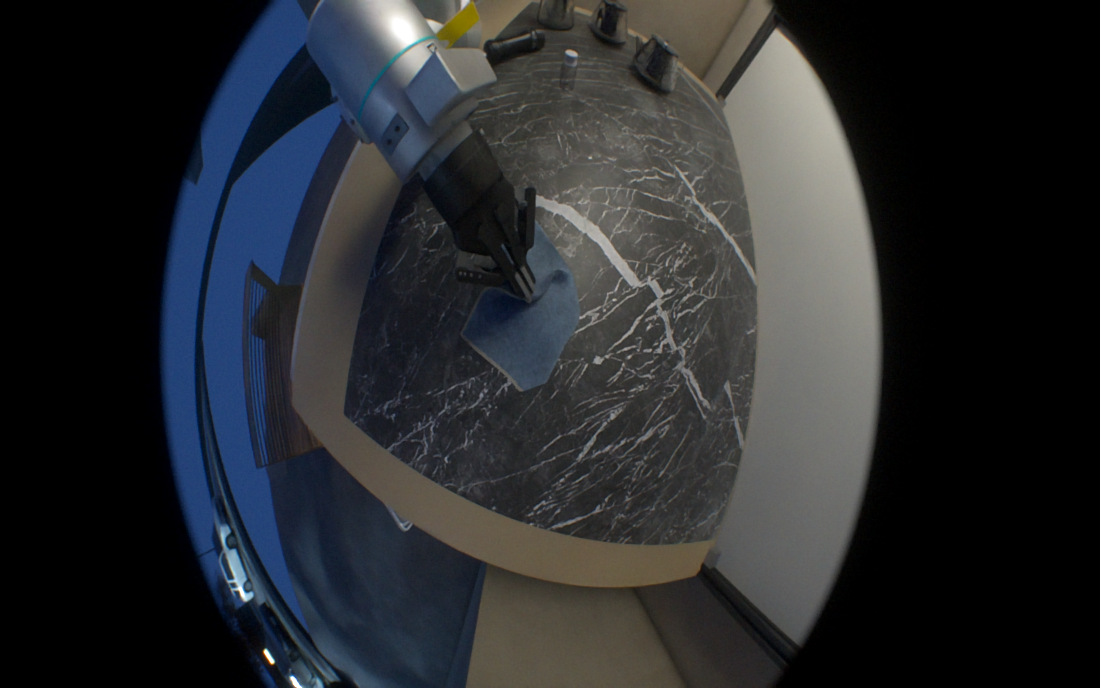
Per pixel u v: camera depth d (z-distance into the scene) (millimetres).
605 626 434
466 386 335
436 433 330
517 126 363
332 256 351
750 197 357
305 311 344
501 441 330
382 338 338
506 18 407
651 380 336
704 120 384
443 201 169
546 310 312
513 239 227
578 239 348
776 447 215
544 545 322
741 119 306
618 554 319
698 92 397
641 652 306
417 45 79
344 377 337
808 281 144
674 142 369
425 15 101
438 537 322
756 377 336
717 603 221
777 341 266
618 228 350
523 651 339
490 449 329
